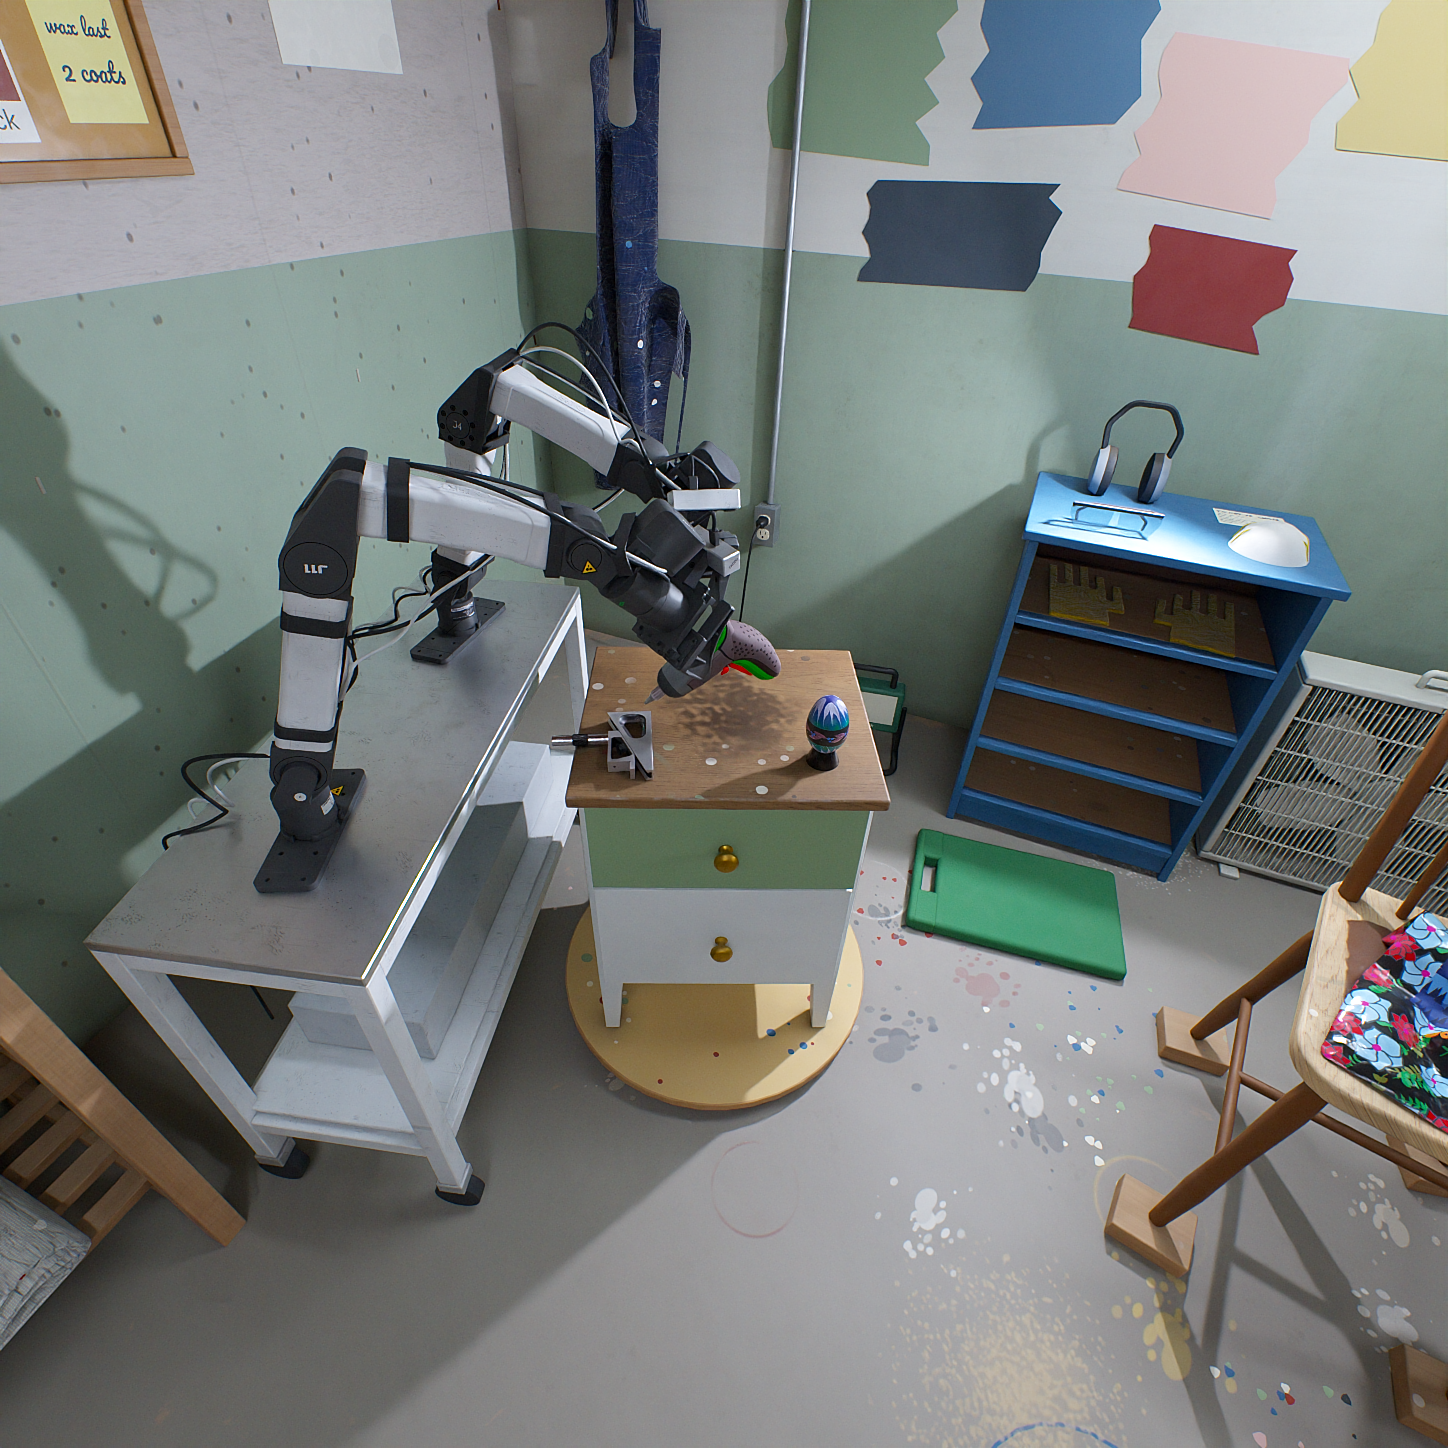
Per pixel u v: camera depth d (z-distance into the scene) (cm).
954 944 157.3
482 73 157.9
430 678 119.2
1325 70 118.2
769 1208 117.5
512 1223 114.7
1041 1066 137.0
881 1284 110.0
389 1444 94.6
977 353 160.7
